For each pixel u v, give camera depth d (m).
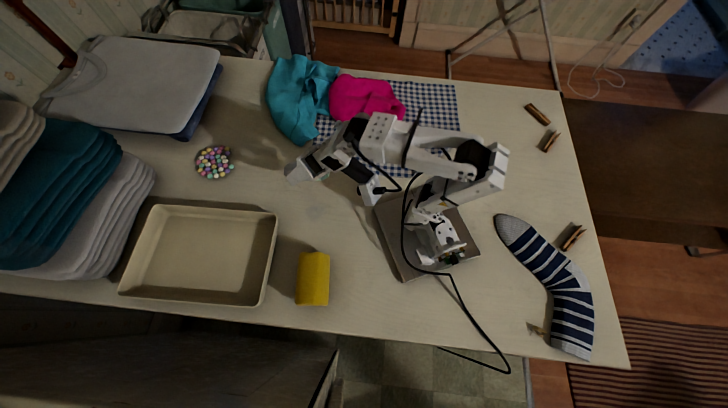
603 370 1.200
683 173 1.120
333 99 0.615
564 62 2.010
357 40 2.058
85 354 0.563
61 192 0.387
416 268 0.463
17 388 0.357
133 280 0.456
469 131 0.626
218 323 1.235
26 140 0.368
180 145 0.586
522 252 0.494
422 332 0.450
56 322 0.721
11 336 0.629
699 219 1.036
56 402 0.334
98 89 0.591
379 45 2.043
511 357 1.215
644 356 1.228
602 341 0.453
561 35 1.853
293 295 0.467
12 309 0.625
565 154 0.607
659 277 1.384
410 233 0.503
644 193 1.075
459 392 1.155
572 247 0.518
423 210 0.383
